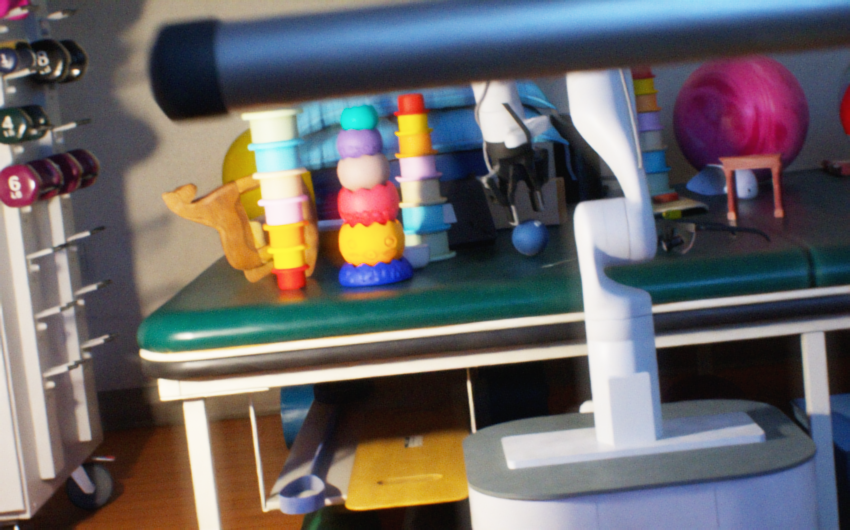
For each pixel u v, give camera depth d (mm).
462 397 3466
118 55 4288
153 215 4337
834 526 2664
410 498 2675
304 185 2903
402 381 3713
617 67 690
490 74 688
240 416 4382
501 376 3888
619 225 2283
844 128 3543
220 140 4308
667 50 682
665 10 676
